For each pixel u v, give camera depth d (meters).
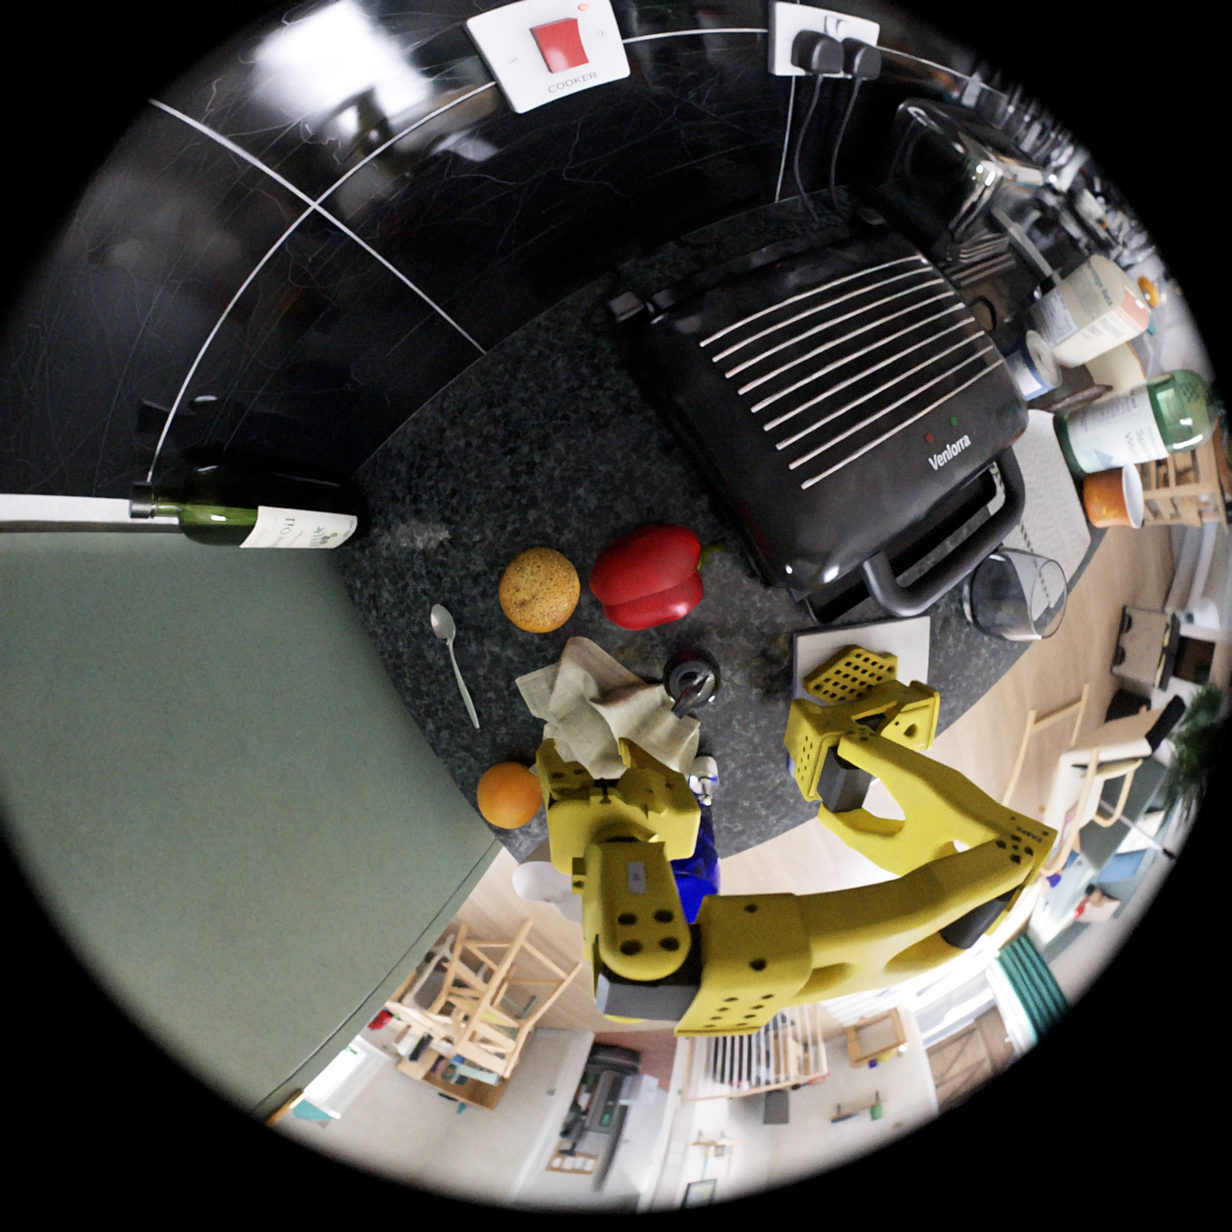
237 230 0.082
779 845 1.131
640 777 0.151
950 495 0.173
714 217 0.272
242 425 0.214
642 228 0.263
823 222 0.253
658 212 0.247
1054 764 0.733
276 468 0.287
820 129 0.142
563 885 0.309
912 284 0.151
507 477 0.344
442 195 0.153
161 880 0.067
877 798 1.037
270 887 0.148
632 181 0.201
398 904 0.236
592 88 0.100
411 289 0.219
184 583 0.220
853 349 0.170
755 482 0.199
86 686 0.085
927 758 0.121
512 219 0.201
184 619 0.208
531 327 0.334
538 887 0.294
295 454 0.292
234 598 0.274
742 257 0.207
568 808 0.132
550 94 0.096
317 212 0.112
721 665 0.307
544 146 0.143
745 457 0.199
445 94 0.076
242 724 0.222
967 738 0.934
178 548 0.223
